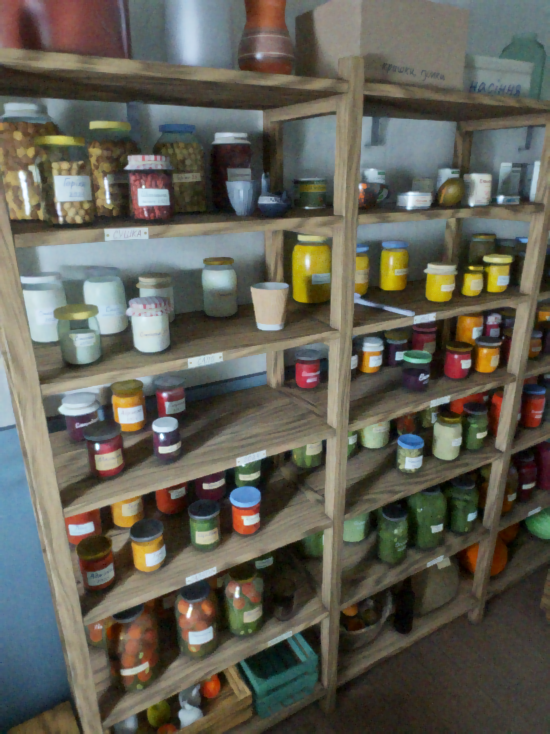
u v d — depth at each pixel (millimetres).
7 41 961
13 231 970
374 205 1491
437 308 1593
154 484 1236
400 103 1371
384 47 1261
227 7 1106
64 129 1293
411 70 1320
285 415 1569
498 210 1555
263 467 1884
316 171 1688
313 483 1784
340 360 1414
